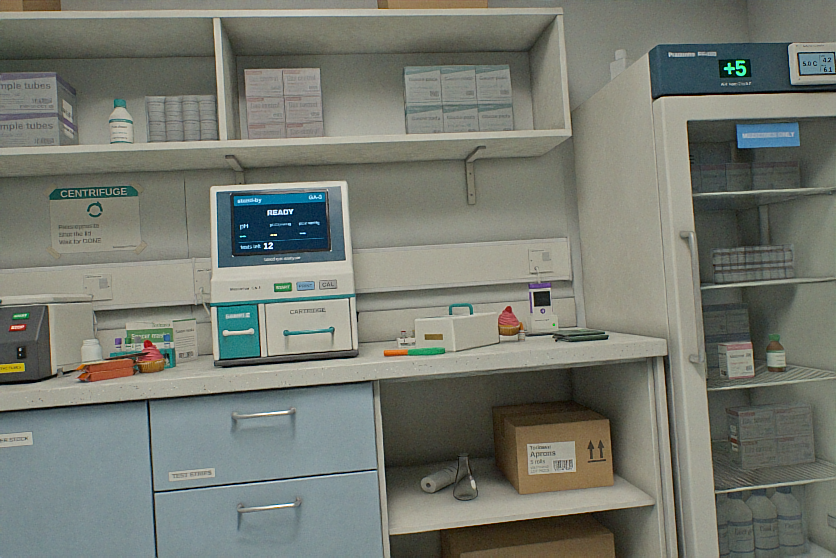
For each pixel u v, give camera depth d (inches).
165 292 75.94
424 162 81.98
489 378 81.59
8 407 52.96
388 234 81.08
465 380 81.18
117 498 54.62
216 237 62.41
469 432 81.03
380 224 80.99
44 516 53.82
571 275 82.52
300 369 56.17
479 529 69.92
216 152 69.77
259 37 74.18
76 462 54.29
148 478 55.00
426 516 61.42
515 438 66.06
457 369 57.98
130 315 76.71
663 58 60.72
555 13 73.13
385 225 81.07
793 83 61.93
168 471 55.23
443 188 82.20
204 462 55.65
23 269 74.03
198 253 77.97
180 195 77.91
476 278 80.92
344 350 62.22
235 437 56.05
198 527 55.41
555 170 84.24
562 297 83.30
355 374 56.77
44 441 54.01
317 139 69.13
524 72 84.32
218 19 68.32
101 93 77.28
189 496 55.39
